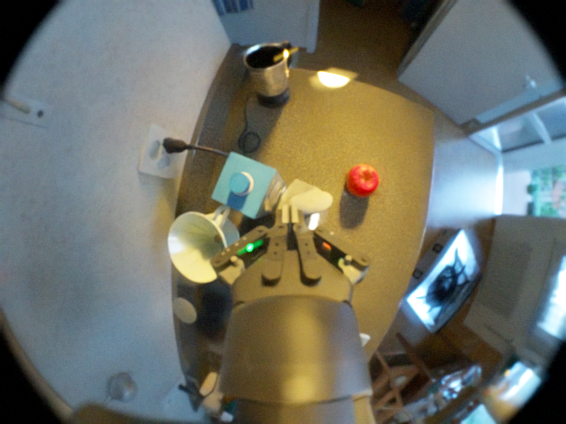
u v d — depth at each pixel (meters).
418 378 1.072
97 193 0.137
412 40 1.112
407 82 1.125
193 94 0.270
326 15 1.201
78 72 0.053
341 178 0.392
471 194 1.153
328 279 0.104
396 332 1.275
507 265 0.767
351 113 0.383
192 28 0.171
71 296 0.089
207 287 0.432
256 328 0.058
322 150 0.393
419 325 1.249
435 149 1.187
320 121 0.391
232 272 0.116
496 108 0.689
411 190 0.376
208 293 0.425
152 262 0.268
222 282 0.122
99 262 0.145
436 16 0.371
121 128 0.149
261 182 0.219
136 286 0.222
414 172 0.373
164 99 0.206
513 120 0.462
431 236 1.223
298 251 0.129
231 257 0.120
